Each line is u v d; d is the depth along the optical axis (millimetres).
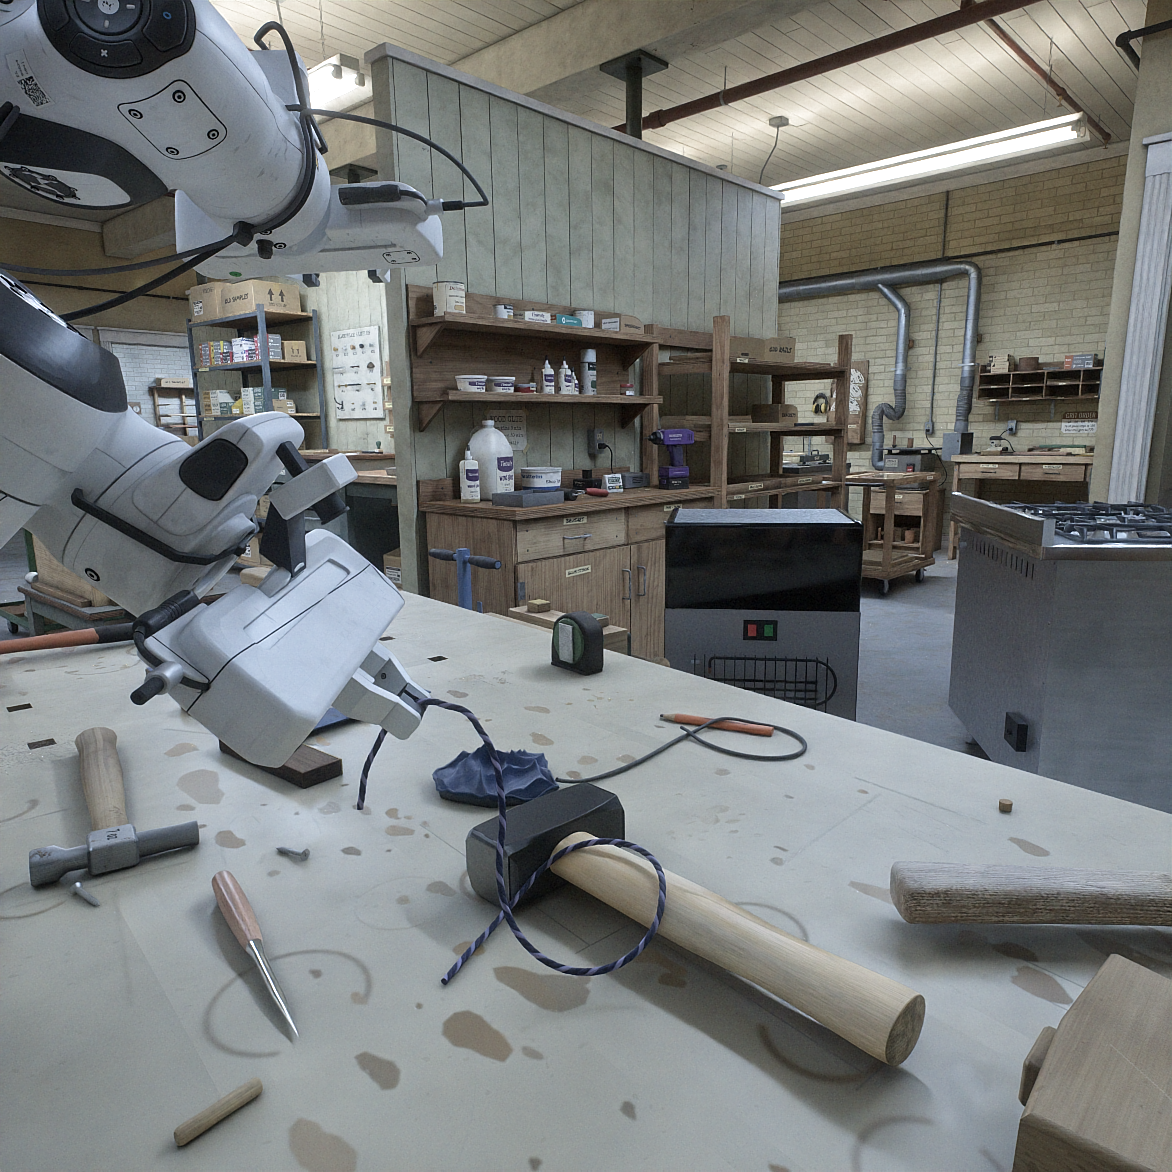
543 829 557
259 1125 384
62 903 565
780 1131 376
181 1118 389
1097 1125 305
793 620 1347
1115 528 2160
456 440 3184
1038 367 7081
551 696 972
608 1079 405
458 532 2967
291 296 6231
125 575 417
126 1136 380
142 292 543
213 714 378
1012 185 7031
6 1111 396
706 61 4867
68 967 498
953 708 3068
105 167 488
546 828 558
